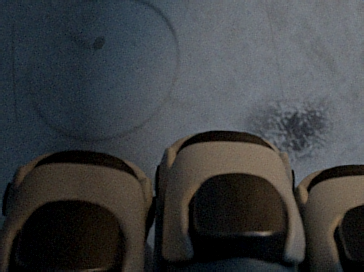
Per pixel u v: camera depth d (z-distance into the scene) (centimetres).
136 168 8.9
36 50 26.8
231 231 7.0
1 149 27.3
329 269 7.6
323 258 7.7
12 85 26.7
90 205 7.0
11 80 26.6
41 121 27.8
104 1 27.7
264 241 7.1
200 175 7.9
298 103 35.5
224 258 7.0
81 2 27.2
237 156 8.4
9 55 26.2
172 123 31.5
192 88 31.5
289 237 7.4
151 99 30.4
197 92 31.7
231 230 7.0
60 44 27.2
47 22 26.7
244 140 9.1
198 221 7.1
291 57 34.2
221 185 7.5
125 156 30.6
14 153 27.6
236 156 8.4
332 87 36.5
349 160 39.1
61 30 27.1
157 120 31.0
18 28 26.1
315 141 37.1
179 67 30.7
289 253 7.3
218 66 31.9
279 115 34.9
